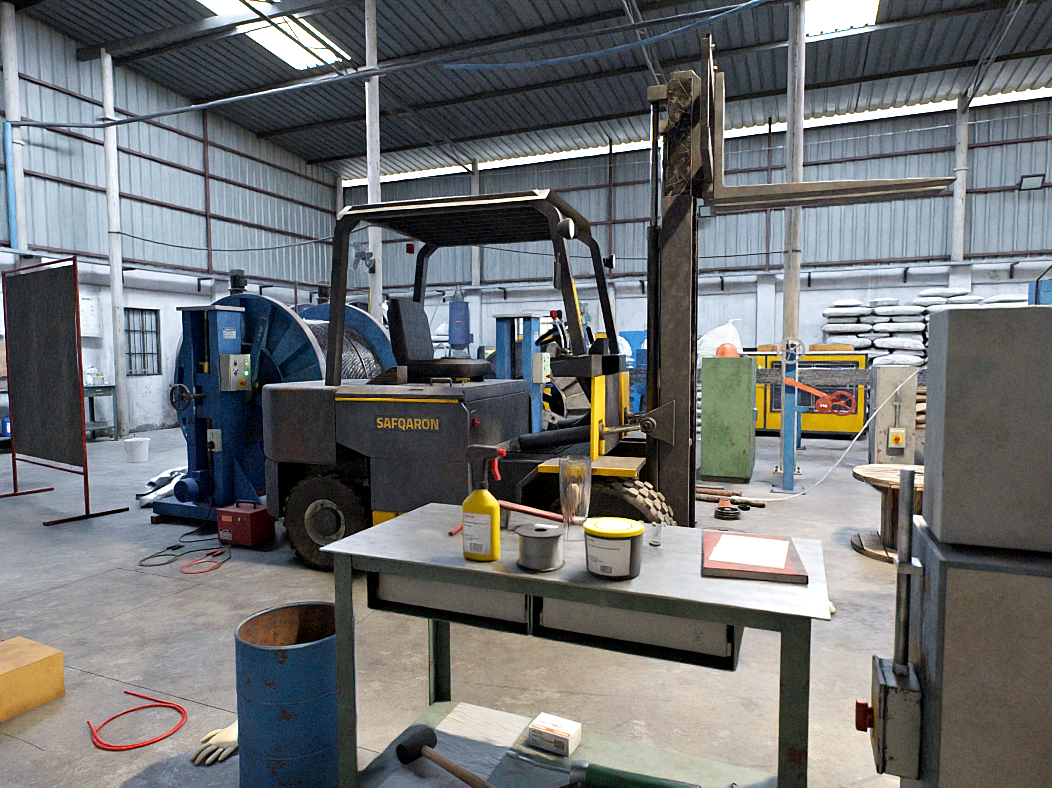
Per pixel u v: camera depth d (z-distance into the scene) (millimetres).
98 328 10361
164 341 11584
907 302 11022
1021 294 10081
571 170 13904
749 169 12473
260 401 5277
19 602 3441
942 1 8764
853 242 11912
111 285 10283
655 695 2468
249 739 1851
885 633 3002
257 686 1824
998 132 10996
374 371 5946
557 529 1440
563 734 1749
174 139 11989
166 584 3700
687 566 1418
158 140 11692
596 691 2500
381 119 12860
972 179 11172
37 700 2413
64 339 5303
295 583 3705
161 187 11755
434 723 1894
